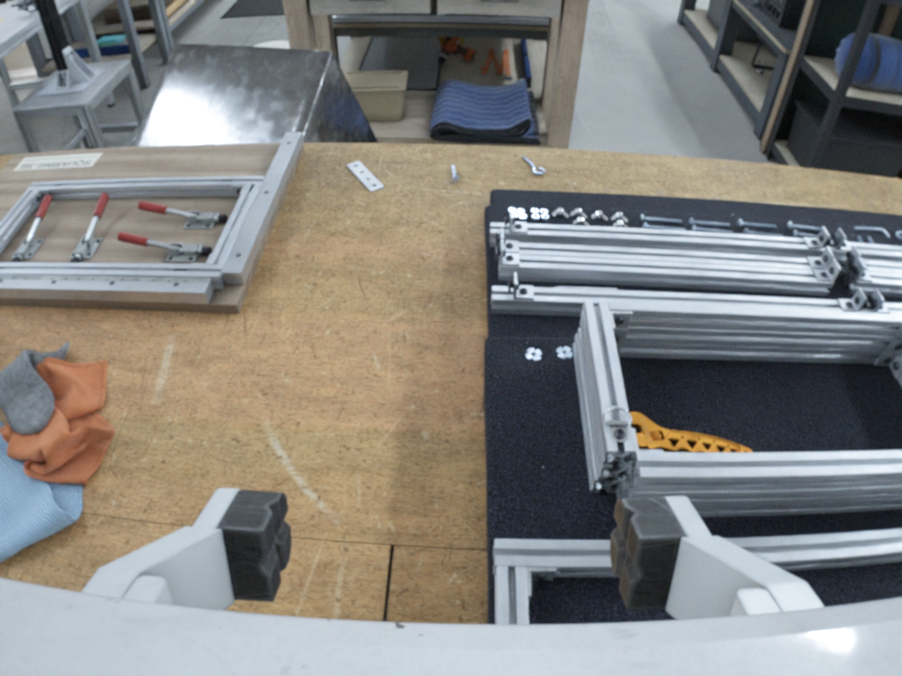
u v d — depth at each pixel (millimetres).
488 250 866
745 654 70
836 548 512
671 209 977
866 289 804
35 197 1005
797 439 616
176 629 74
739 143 2948
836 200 1052
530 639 75
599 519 561
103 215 989
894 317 635
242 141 1542
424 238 960
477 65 3234
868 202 1053
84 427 685
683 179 1082
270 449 698
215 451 695
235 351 801
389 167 1102
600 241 851
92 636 71
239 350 802
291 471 679
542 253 821
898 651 67
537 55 3341
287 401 746
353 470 681
